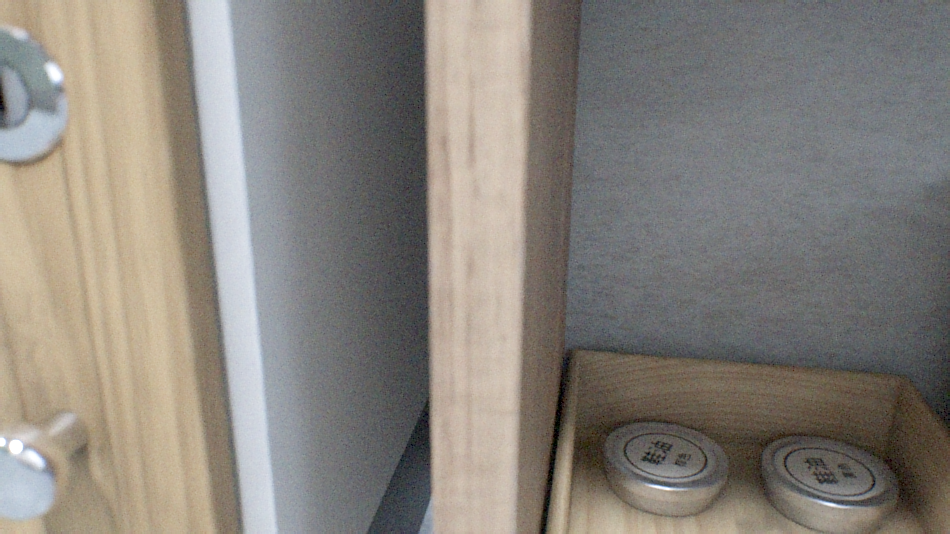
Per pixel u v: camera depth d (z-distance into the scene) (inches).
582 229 21.81
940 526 17.21
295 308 9.92
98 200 7.83
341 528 12.40
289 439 9.99
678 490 18.08
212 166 8.27
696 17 19.54
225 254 8.58
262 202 8.76
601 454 20.98
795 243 20.93
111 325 8.29
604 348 22.86
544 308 11.74
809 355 21.87
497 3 7.16
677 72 20.04
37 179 7.88
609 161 21.07
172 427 8.59
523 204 7.77
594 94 20.57
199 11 7.75
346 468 12.47
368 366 13.34
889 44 19.00
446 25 7.31
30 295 8.36
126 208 7.80
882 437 20.54
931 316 20.94
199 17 7.77
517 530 9.29
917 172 19.83
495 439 8.66
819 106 19.72
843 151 19.97
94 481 9.05
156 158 7.57
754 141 20.26
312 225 10.33
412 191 15.68
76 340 8.44
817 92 19.62
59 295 8.29
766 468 18.89
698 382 20.92
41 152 7.72
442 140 7.67
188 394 8.41
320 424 11.12
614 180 21.21
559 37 11.30
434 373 8.54
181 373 8.33
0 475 7.87
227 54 7.84
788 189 20.51
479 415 8.60
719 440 21.37
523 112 7.46
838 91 19.53
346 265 11.84
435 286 8.19
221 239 8.53
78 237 8.01
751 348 22.09
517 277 8.01
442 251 8.05
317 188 10.43
